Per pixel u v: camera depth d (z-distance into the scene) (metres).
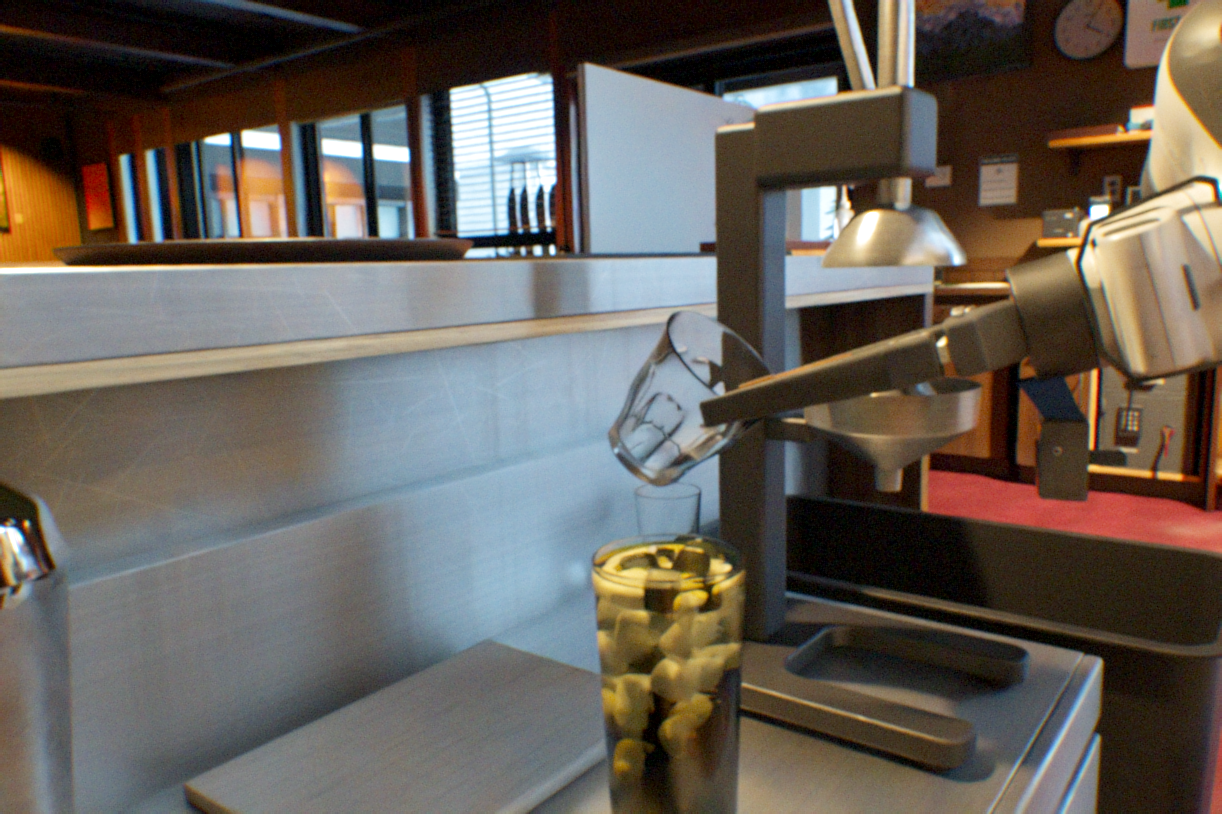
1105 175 4.327
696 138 3.852
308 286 0.484
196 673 0.567
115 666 0.527
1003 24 4.485
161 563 0.544
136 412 0.555
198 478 0.590
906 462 0.607
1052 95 4.412
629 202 3.497
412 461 0.730
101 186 10.121
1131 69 4.203
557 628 0.787
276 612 0.608
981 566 1.072
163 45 7.128
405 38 6.907
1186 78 0.440
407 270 0.536
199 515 0.592
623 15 5.670
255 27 7.440
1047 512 3.844
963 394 0.569
